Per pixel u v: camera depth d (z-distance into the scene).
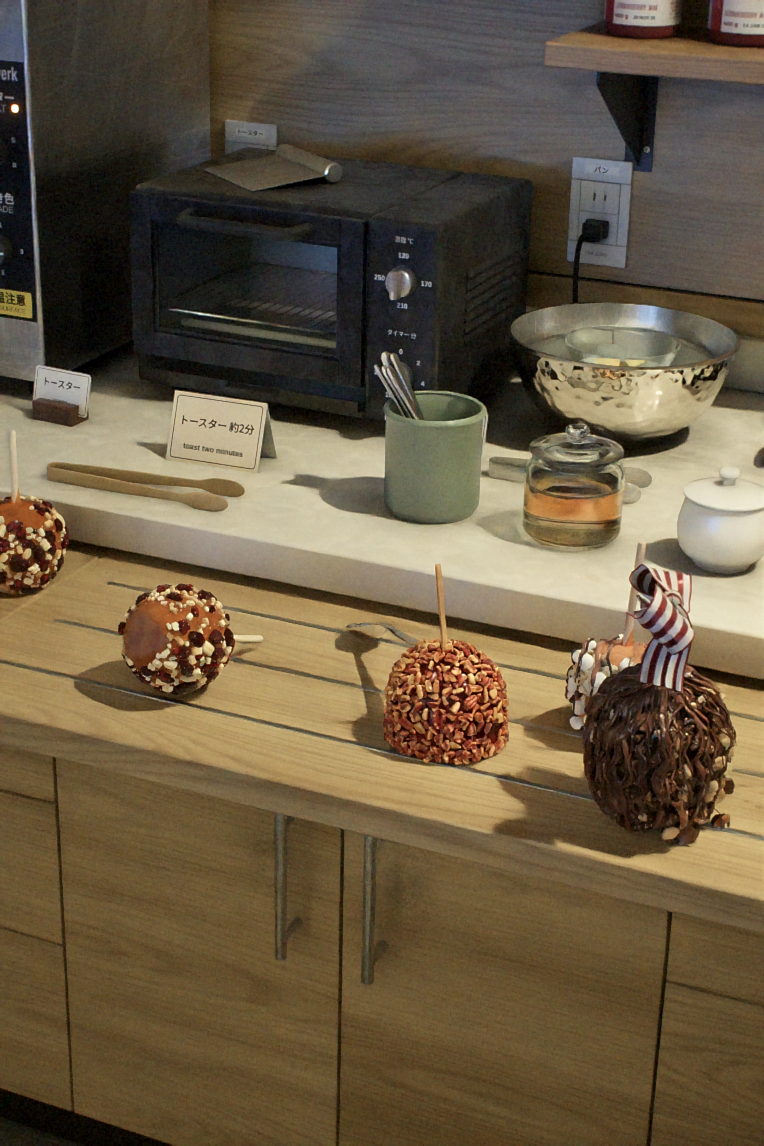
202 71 2.245
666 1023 1.762
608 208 2.152
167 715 1.516
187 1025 2.014
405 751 1.458
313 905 1.885
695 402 1.916
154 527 1.769
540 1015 1.818
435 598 1.672
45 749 1.510
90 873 1.993
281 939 1.860
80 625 1.664
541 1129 1.868
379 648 1.636
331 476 1.876
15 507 1.705
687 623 1.296
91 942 2.028
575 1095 1.836
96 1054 2.085
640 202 2.142
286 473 1.881
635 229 2.155
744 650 1.568
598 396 1.889
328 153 2.277
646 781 1.326
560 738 1.494
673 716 1.313
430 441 1.729
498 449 1.958
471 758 1.451
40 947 2.062
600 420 1.911
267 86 2.278
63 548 1.722
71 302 2.074
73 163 2.029
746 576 1.669
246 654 1.620
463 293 1.953
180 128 2.222
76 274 2.073
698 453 1.959
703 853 1.342
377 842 1.788
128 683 1.566
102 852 1.975
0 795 2.006
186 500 1.789
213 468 1.890
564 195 2.175
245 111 2.302
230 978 1.965
